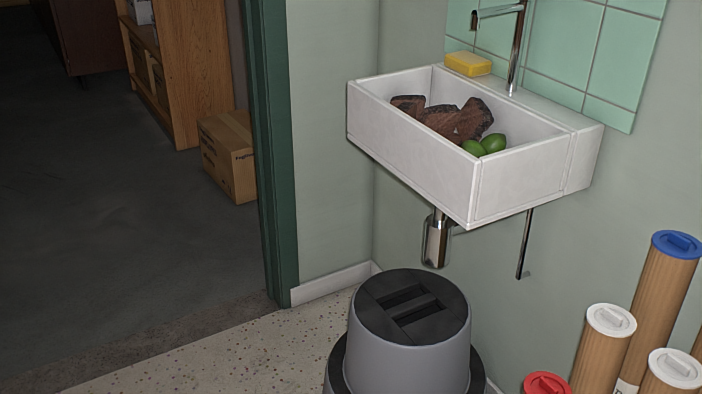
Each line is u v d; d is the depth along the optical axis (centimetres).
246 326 183.8
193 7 256.1
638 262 107.0
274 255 181.8
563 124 104.9
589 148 105.9
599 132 105.2
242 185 239.2
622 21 96.7
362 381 132.7
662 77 94.1
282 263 180.8
